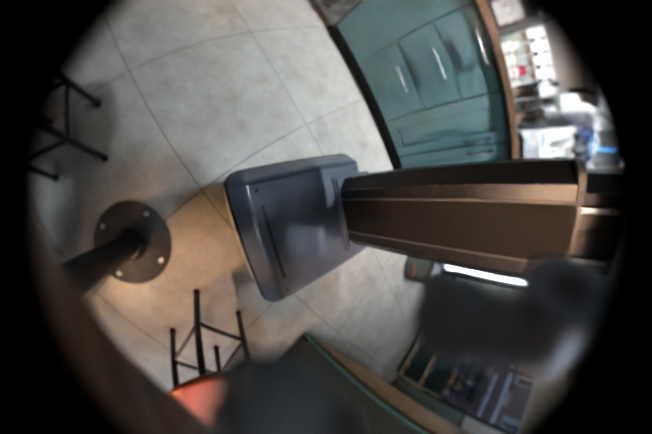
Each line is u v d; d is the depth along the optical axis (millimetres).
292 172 538
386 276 1402
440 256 397
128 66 320
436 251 403
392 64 794
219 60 539
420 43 617
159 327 466
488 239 290
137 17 266
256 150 701
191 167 547
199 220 581
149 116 421
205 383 225
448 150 926
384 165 1280
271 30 650
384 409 422
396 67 764
